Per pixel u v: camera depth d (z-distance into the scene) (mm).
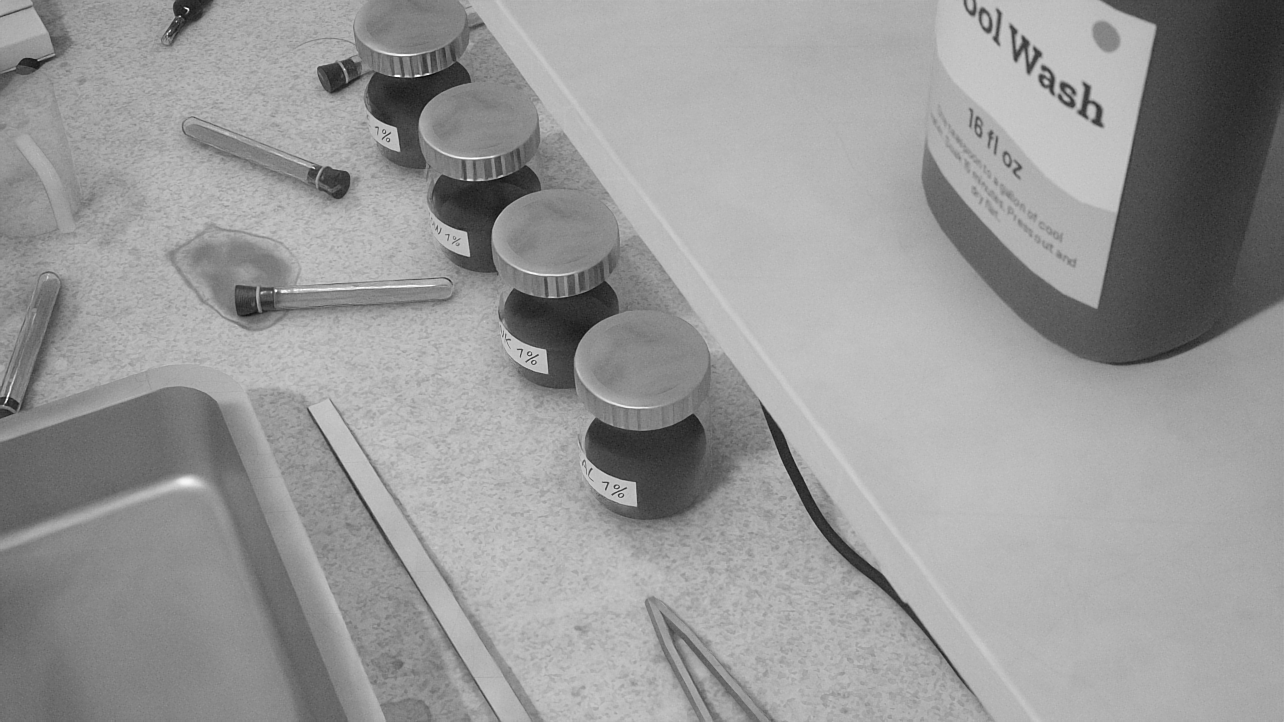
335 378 1094
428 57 1143
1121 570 437
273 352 1109
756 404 1073
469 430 1065
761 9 582
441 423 1069
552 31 577
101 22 1326
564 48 571
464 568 1000
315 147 1231
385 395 1084
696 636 960
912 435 466
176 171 1218
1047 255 464
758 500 1026
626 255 1157
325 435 1060
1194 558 439
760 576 992
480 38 1303
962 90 471
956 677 948
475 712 941
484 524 1020
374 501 1025
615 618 977
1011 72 446
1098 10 409
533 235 1030
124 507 1027
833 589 986
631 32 576
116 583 993
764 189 527
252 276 1151
